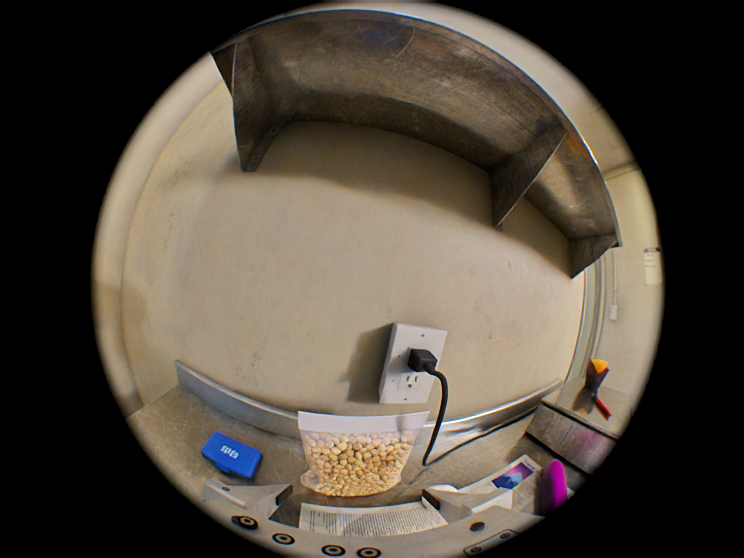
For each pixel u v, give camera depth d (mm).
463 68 79
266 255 219
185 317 185
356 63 100
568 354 370
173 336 174
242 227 211
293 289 226
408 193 254
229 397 180
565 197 211
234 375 204
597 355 513
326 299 234
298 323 227
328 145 233
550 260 325
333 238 236
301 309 228
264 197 217
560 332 343
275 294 221
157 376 144
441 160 267
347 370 237
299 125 222
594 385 144
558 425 133
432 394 259
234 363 205
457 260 267
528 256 303
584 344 664
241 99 96
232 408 179
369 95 165
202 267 196
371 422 143
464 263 269
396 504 97
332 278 235
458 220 268
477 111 147
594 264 661
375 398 243
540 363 321
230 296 208
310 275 230
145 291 150
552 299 326
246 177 209
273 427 192
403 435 149
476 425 256
